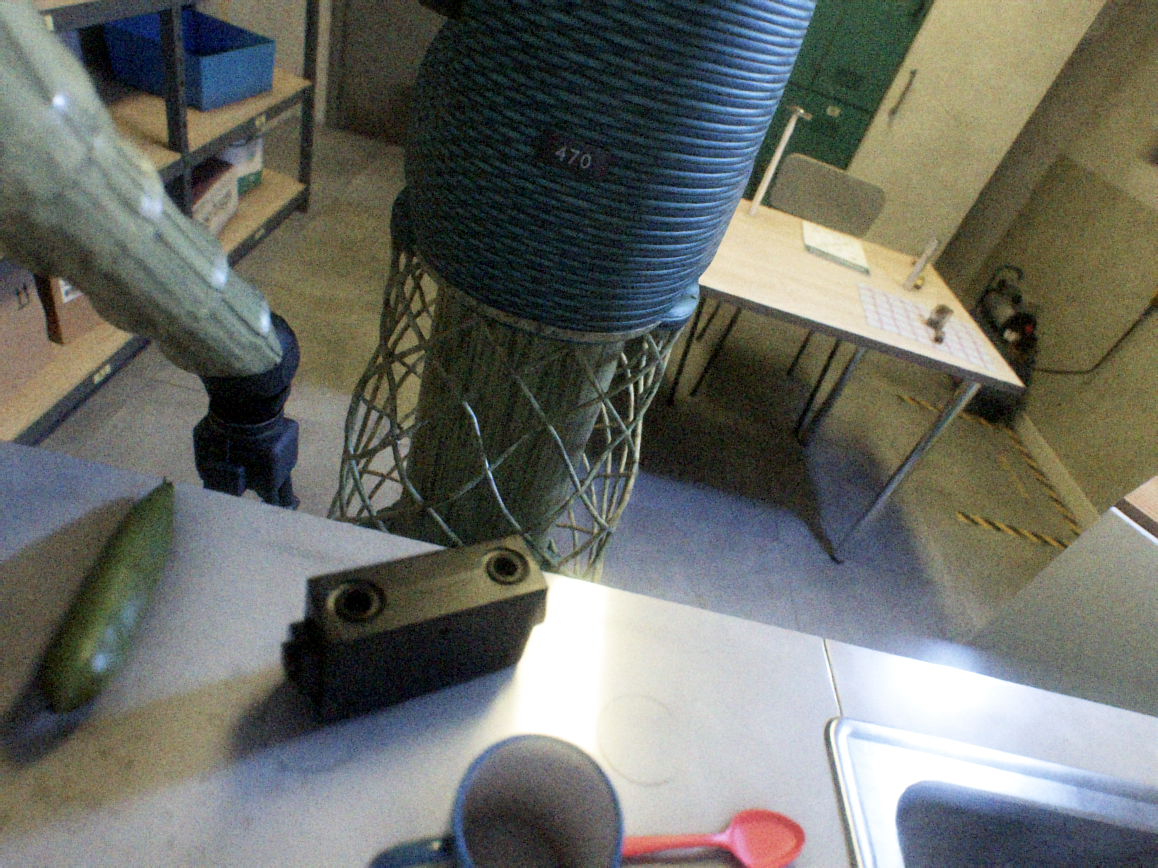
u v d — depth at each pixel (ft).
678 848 1.322
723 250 5.565
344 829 1.204
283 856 1.148
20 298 4.739
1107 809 1.732
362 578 1.274
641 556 6.123
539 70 1.830
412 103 2.645
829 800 1.527
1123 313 9.155
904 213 10.309
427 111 2.519
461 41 1.910
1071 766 1.812
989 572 7.506
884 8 8.685
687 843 1.327
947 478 8.760
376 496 5.730
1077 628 4.275
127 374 5.912
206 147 6.062
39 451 1.592
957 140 9.646
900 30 8.823
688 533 6.533
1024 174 11.397
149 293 1.308
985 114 9.426
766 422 8.456
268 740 1.275
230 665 1.357
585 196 2.019
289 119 11.129
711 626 1.806
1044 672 4.473
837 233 6.911
